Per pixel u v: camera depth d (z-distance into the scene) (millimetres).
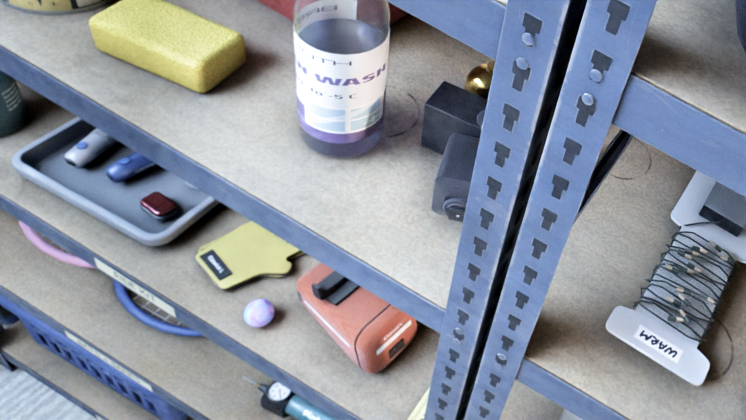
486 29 424
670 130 412
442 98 733
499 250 545
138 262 930
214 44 724
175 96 715
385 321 893
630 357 663
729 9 488
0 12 722
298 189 682
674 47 432
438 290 651
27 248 1253
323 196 685
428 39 901
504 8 409
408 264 660
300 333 930
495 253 549
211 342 1236
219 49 722
